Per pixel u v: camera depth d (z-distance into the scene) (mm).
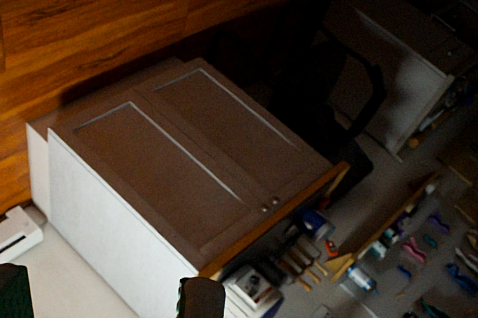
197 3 1927
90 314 1974
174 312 1751
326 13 2616
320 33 2714
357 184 2554
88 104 1845
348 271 2233
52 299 1970
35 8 1391
